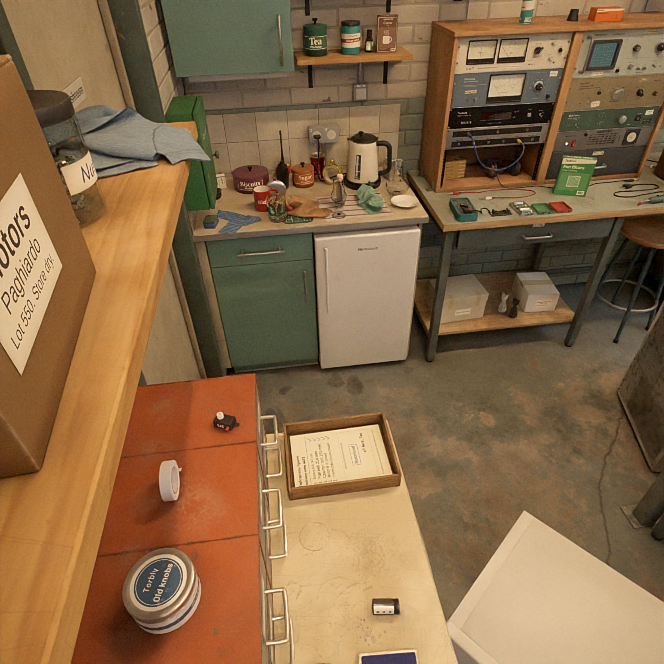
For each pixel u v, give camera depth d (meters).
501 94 2.080
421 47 2.185
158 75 1.658
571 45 1.979
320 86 2.235
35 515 0.219
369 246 2.121
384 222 2.052
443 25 2.007
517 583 1.014
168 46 1.886
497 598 0.992
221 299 2.225
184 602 0.608
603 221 2.194
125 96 1.507
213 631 0.623
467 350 2.714
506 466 2.125
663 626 0.947
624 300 3.044
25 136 0.280
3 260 0.230
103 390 0.278
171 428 0.881
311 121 2.316
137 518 0.746
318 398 2.457
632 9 2.200
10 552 0.206
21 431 0.222
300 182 2.294
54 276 0.288
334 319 2.357
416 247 2.157
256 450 0.840
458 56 1.954
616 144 2.290
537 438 2.237
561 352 2.685
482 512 1.960
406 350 2.558
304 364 2.643
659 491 1.777
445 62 2.018
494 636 0.939
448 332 2.566
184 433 0.871
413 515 0.973
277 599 0.855
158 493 0.779
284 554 0.882
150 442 0.857
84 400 0.273
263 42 1.830
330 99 2.274
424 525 1.922
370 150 2.179
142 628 0.623
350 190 2.284
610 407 2.372
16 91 0.278
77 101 1.128
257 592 0.659
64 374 0.282
